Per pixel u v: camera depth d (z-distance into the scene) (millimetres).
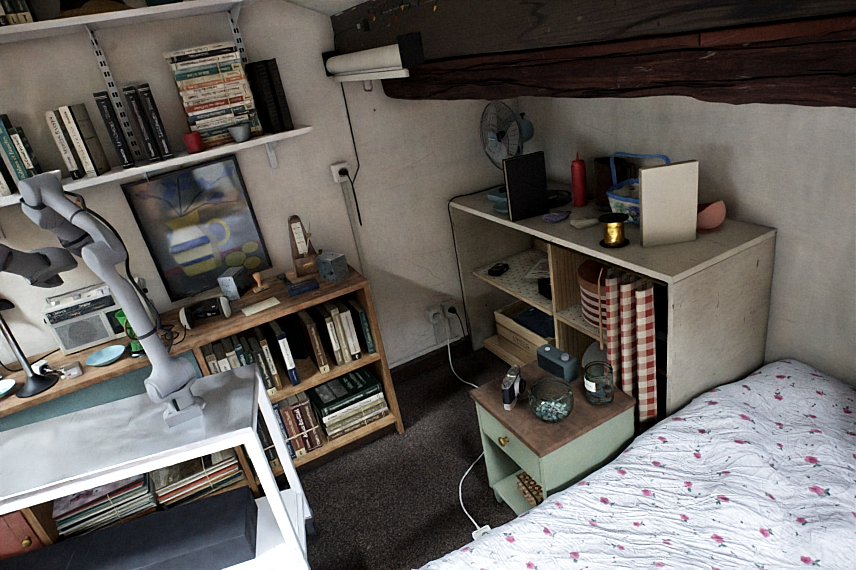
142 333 1319
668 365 1559
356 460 2181
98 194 1839
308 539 1854
